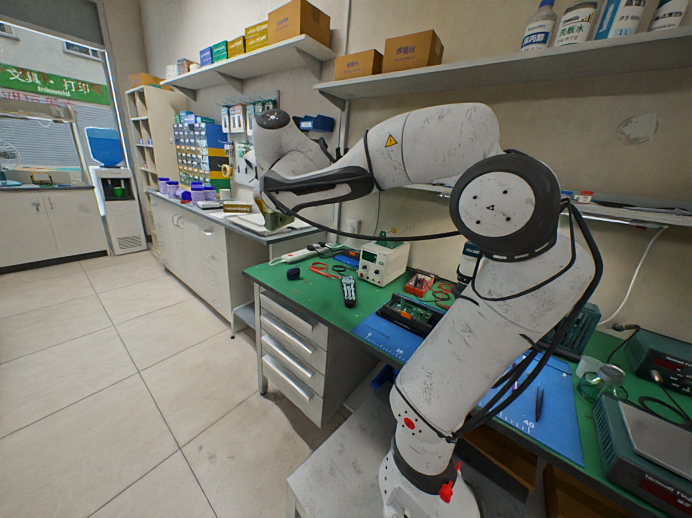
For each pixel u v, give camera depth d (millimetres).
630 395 614
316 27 1188
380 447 630
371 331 761
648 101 703
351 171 381
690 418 554
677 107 675
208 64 1726
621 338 841
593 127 780
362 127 1287
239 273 1685
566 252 278
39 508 871
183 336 1719
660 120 697
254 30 1373
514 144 912
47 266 2485
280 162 496
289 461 1066
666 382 643
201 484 969
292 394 1130
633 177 750
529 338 308
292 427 1201
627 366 712
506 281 310
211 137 2000
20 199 2209
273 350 1086
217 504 918
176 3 2171
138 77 2334
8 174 2290
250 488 969
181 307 2028
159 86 2315
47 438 1074
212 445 1100
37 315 1799
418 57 856
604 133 768
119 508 887
